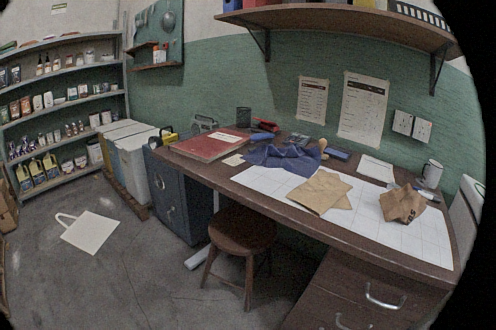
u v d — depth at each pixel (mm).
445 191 443
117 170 1604
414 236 284
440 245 223
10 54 829
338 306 385
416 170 559
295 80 860
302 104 880
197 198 1094
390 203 356
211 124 1138
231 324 746
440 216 307
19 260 787
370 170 585
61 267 896
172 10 1183
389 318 263
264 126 945
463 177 309
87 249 1092
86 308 698
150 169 1226
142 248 1185
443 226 270
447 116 380
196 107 1394
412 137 545
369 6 327
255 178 559
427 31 219
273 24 728
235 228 781
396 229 321
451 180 411
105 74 2076
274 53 877
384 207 369
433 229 277
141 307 796
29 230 1097
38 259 879
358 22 437
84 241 1153
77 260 989
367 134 701
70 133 1717
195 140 779
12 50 847
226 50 1059
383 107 611
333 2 401
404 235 297
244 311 813
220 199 1065
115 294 837
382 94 596
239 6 649
